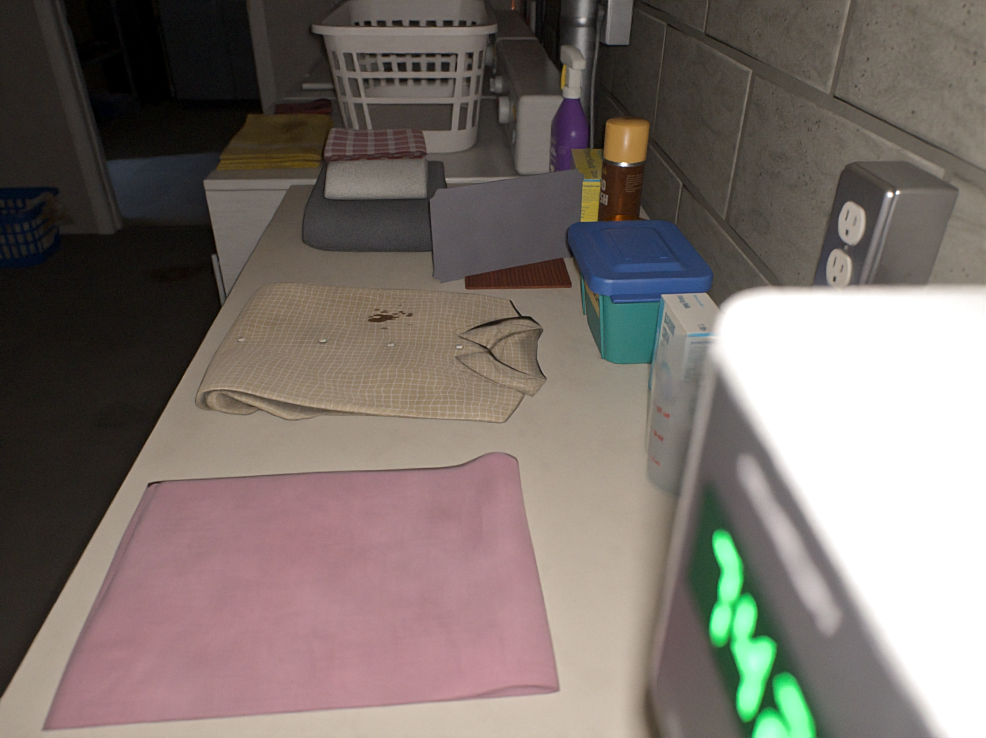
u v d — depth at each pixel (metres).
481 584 0.586
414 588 0.590
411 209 1.183
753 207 0.893
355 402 0.790
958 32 0.524
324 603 0.576
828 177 0.713
